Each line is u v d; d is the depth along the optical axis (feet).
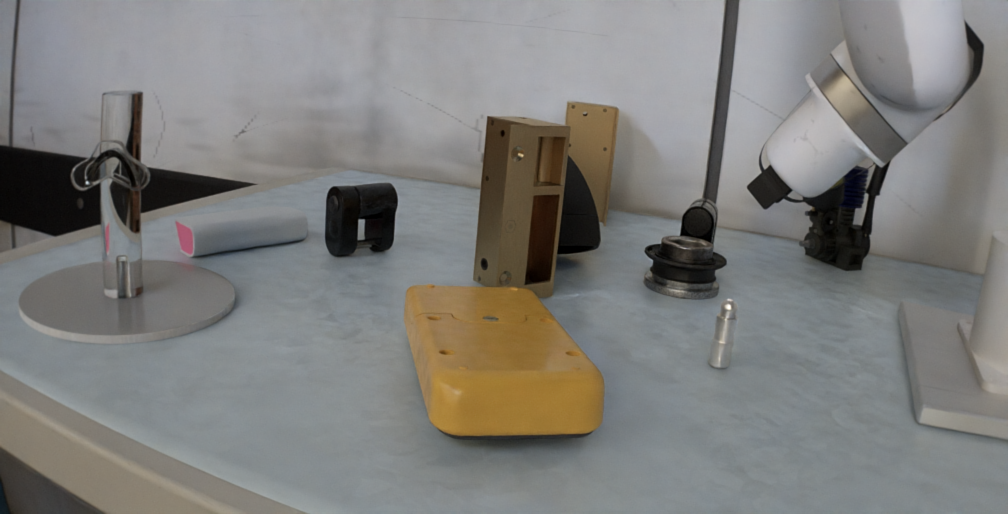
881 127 1.412
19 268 1.425
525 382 0.970
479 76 2.817
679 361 1.356
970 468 0.990
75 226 3.583
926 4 1.174
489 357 1.024
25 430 0.901
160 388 1.027
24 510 4.447
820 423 1.138
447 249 1.940
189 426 0.939
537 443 1.023
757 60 2.495
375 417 1.044
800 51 2.440
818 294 1.864
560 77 2.724
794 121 1.527
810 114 1.489
